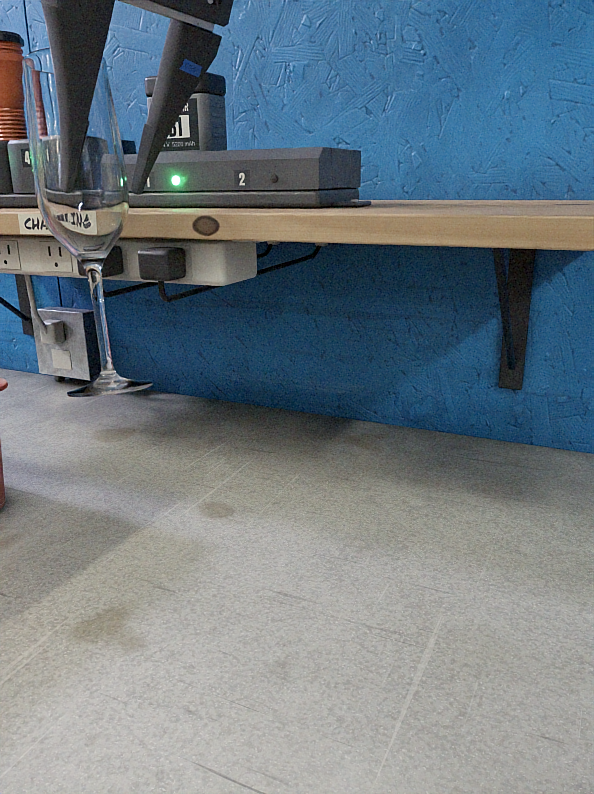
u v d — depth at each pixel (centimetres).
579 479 61.5
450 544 50.9
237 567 48.3
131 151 63.5
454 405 72.3
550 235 37.0
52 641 40.7
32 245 56.0
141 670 38.2
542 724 33.9
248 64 70.9
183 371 87.0
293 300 77.0
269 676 37.6
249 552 50.3
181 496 59.4
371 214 41.1
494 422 71.0
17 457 68.4
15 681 37.4
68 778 31.2
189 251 49.3
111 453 69.1
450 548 50.4
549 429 68.7
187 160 52.4
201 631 41.5
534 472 63.1
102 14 34.4
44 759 32.2
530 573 47.0
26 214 53.1
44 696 36.3
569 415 67.4
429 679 37.2
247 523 54.5
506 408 70.0
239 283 79.4
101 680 37.4
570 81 58.6
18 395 88.5
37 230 53.1
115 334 90.2
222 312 81.7
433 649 39.5
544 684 36.6
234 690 36.6
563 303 64.4
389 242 41.1
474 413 71.6
